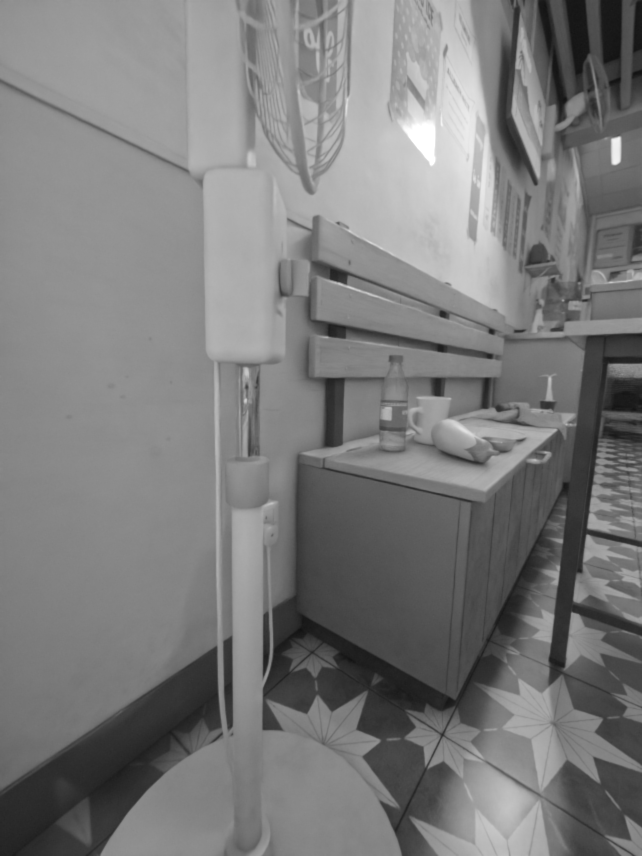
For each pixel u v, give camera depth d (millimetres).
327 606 821
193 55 305
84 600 519
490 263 1859
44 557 476
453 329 1389
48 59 431
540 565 1239
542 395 1963
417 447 921
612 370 3737
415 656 694
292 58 238
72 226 464
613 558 1297
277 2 214
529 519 1126
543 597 1061
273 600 831
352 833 488
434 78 1185
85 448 501
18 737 474
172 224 563
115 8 479
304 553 849
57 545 486
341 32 821
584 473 748
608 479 2295
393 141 1034
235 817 418
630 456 2976
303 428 852
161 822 494
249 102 316
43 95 426
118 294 513
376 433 1120
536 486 1172
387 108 994
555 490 1658
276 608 834
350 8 276
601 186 4600
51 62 434
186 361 604
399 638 712
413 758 610
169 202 556
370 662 786
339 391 890
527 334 1971
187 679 664
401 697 725
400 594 701
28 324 439
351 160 895
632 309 674
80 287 477
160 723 630
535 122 1952
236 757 405
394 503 691
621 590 1104
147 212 533
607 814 538
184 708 666
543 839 507
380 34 936
